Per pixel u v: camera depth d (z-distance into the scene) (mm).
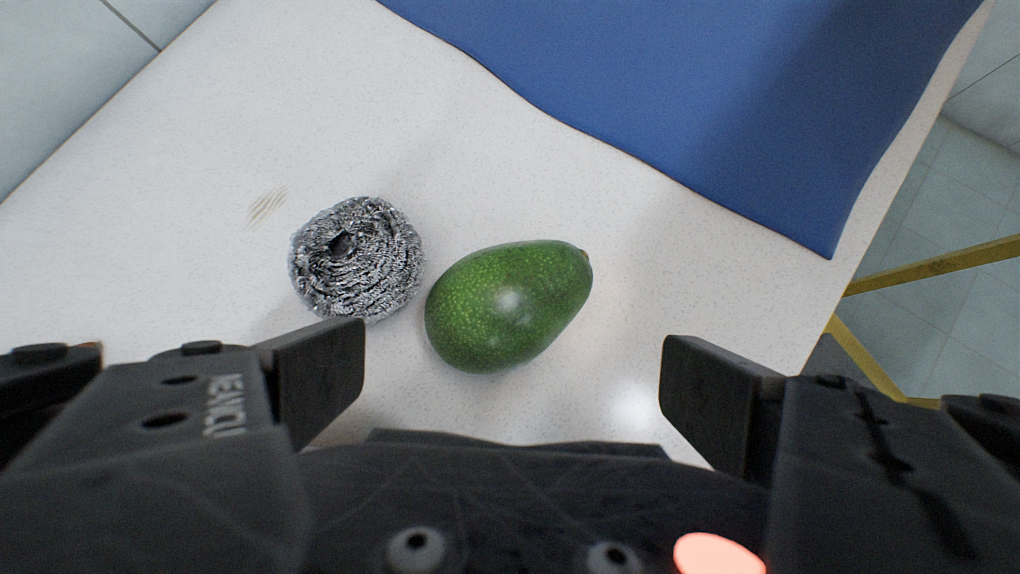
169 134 289
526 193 262
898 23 278
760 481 61
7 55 246
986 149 1182
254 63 302
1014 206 1132
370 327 244
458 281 181
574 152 268
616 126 267
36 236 273
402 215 234
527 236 254
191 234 267
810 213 245
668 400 94
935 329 1056
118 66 296
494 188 264
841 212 244
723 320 234
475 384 232
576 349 234
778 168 254
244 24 313
